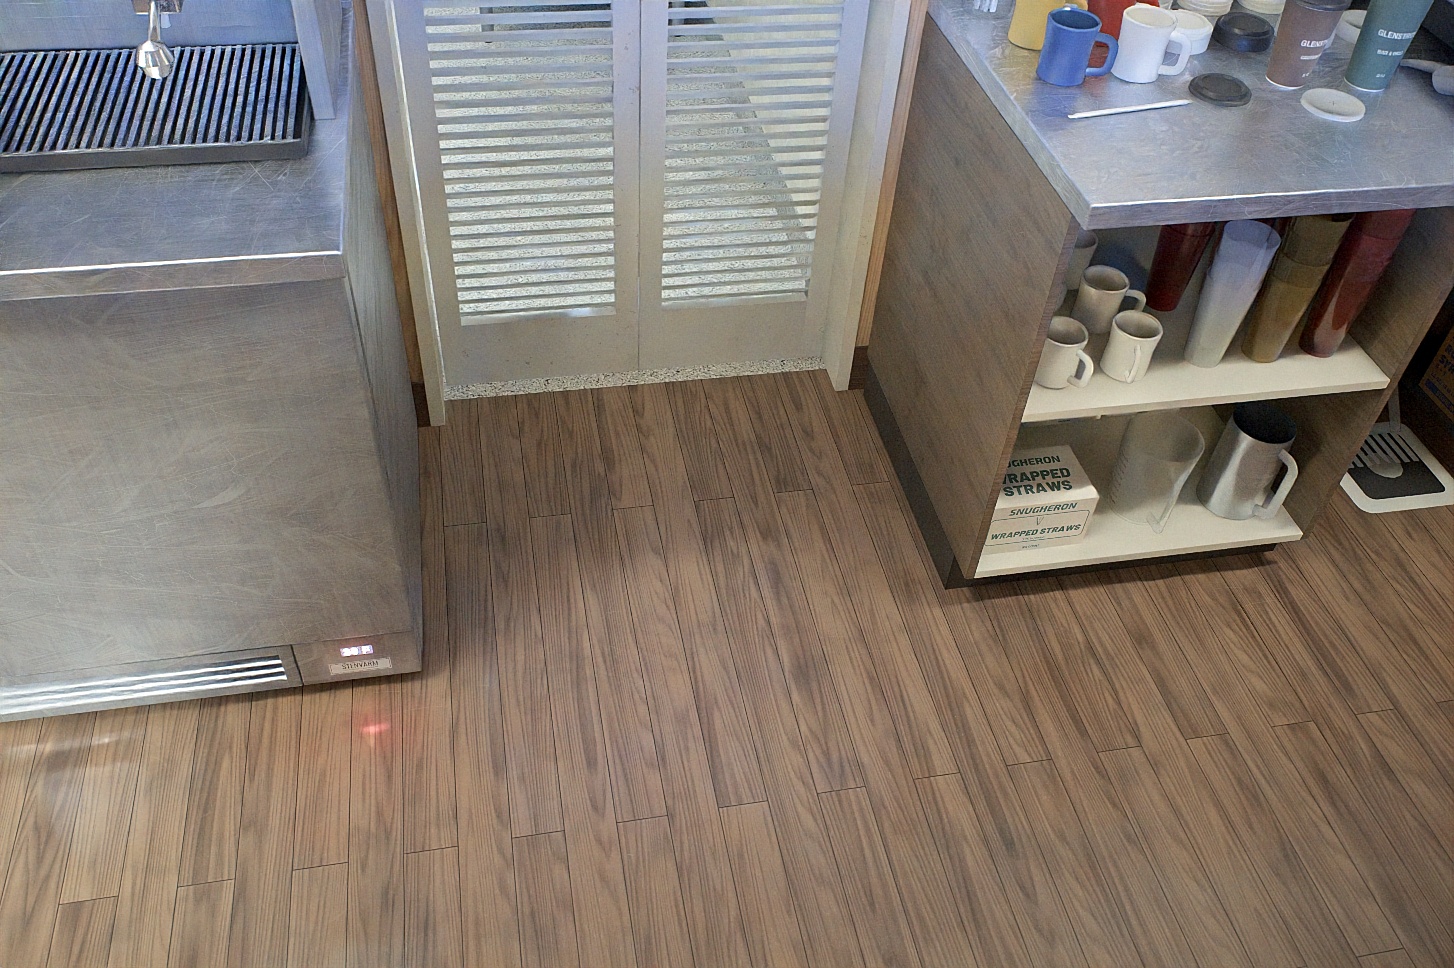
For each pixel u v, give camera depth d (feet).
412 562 6.850
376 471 5.739
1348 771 6.875
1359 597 7.823
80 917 5.883
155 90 5.450
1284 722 7.092
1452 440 8.987
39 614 5.965
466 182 7.705
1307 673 7.359
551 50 7.164
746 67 11.400
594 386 8.892
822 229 8.414
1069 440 8.169
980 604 7.607
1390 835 6.597
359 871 6.128
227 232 4.851
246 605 6.201
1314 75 6.409
